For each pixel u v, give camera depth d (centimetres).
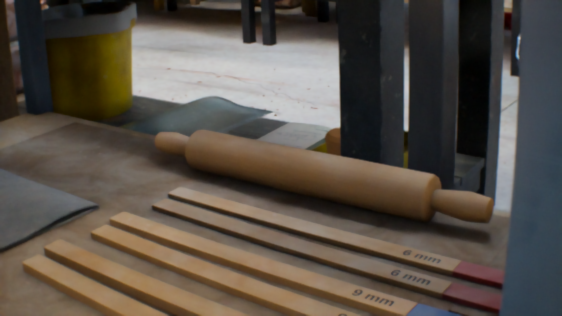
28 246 80.6
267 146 93.6
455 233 80.1
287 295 67.7
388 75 101.0
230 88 248.9
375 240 78.3
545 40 23.6
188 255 77.9
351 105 103.8
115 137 117.4
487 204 77.5
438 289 67.8
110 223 85.6
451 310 65.2
